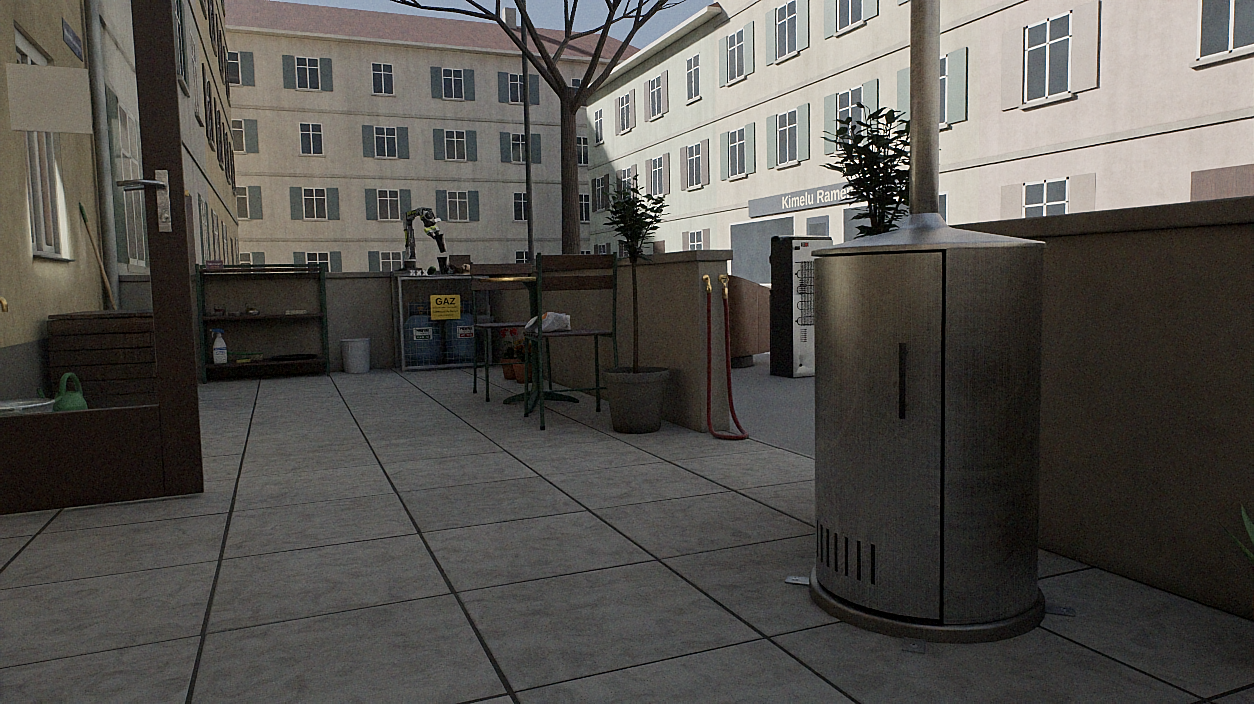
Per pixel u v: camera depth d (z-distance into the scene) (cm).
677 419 400.7
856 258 161.3
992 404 155.4
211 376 662.8
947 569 157.5
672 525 236.9
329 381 625.2
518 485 288.1
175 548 226.4
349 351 676.2
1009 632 158.5
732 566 201.7
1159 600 175.8
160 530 243.8
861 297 160.9
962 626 157.4
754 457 324.5
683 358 391.2
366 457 341.9
